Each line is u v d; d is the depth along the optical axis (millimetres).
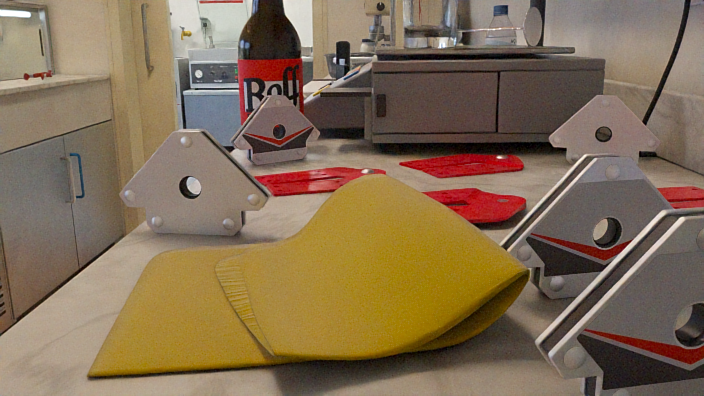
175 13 6227
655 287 237
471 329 307
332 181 662
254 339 314
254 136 760
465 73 802
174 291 374
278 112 773
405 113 817
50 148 2480
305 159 802
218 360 296
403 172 716
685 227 234
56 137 2529
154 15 3156
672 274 237
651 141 707
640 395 248
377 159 795
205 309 349
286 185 647
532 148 859
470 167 724
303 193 620
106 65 3046
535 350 306
